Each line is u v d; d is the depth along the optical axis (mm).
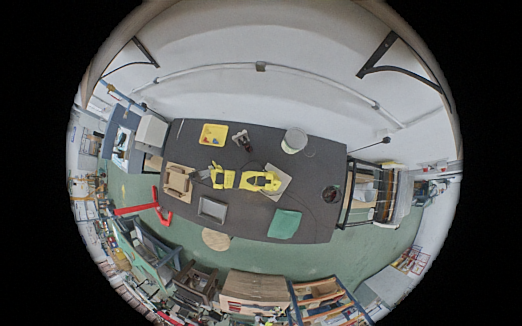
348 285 1031
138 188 1378
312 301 625
